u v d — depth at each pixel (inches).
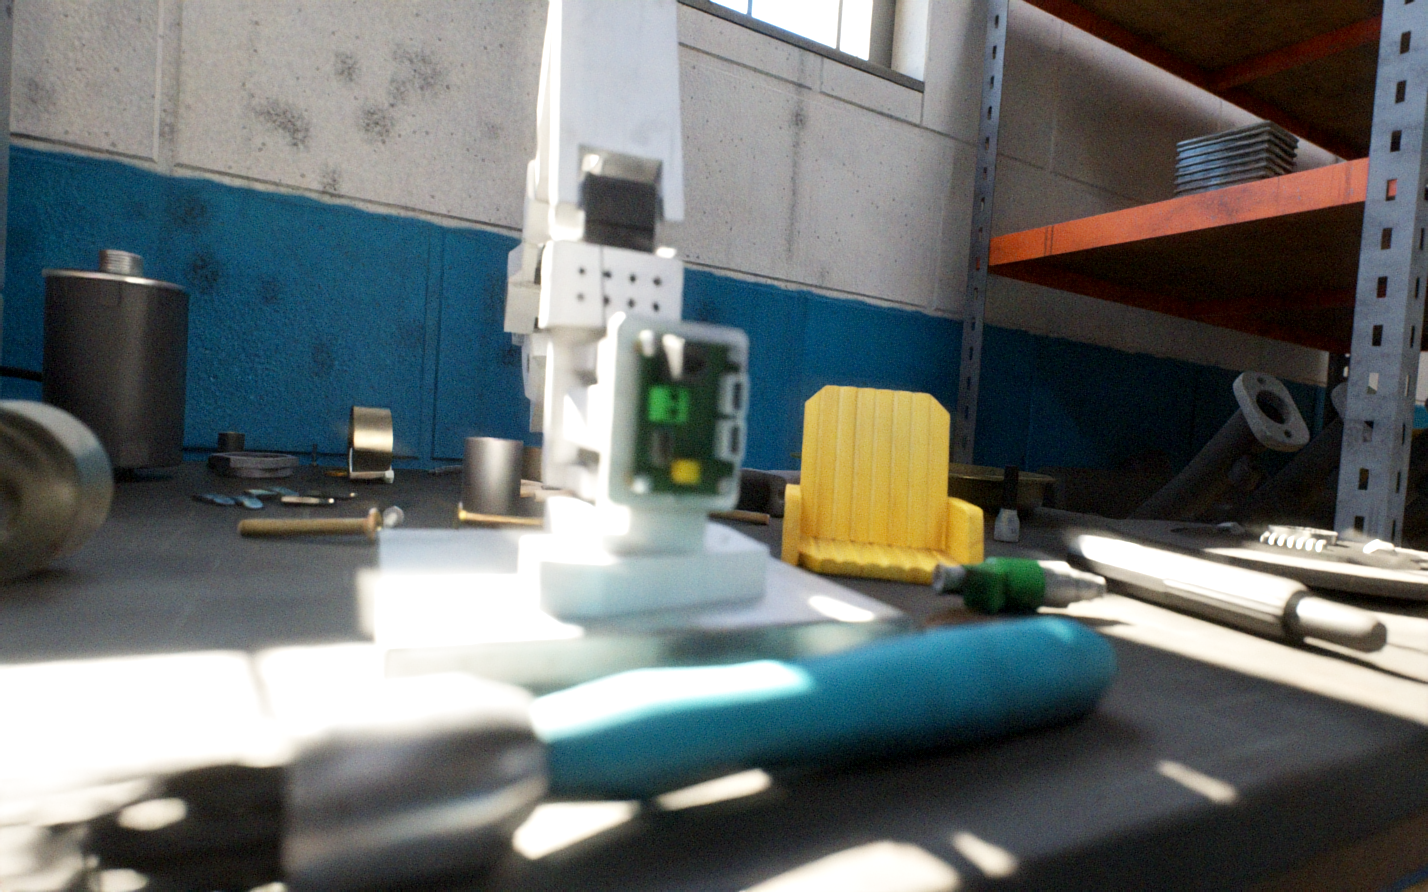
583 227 11.77
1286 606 12.18
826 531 17.58
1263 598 12.43
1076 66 47.27
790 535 15.55
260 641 8.59
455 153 30.12
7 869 3.37
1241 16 44.63
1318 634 11.77
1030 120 45.59
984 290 41.11
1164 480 41.37
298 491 20.47
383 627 7.67
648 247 11.93
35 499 10.02
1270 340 60.12
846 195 39.43
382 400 29.40
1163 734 8.01
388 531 12.63
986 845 5.55
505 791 4.54
